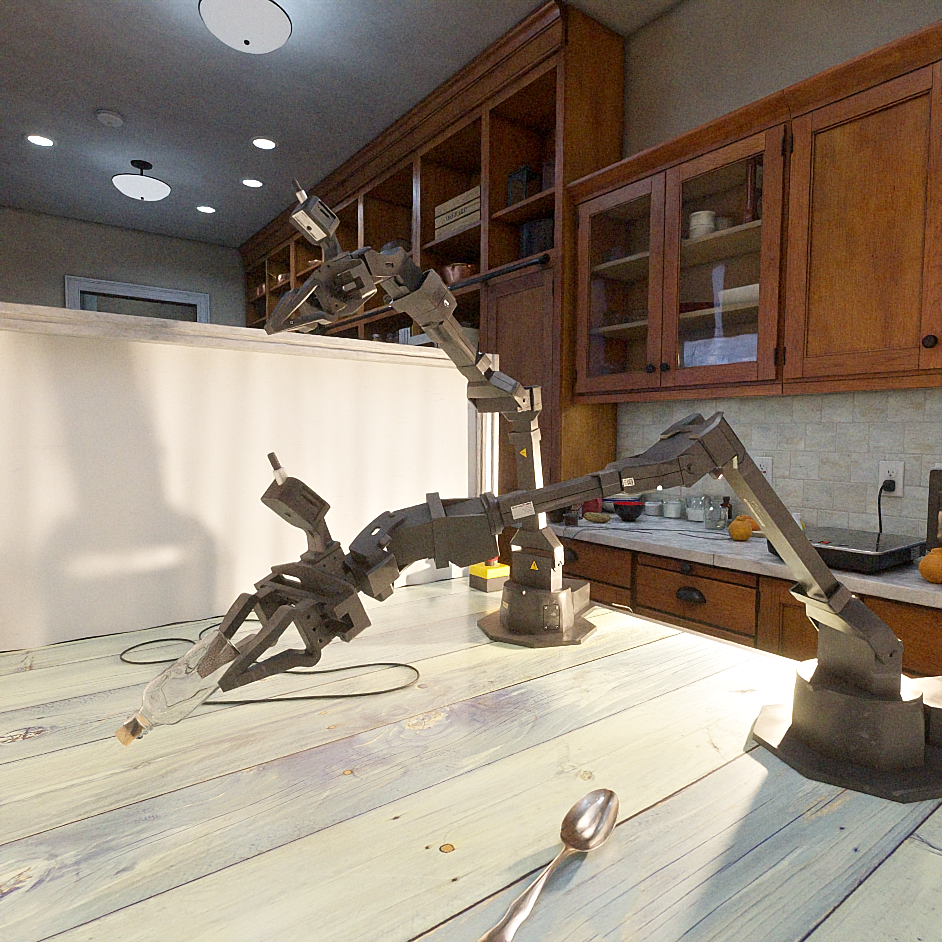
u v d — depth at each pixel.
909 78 1.630
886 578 1.475
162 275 5.573
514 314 2.852
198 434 1.166
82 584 1.069
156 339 1.073
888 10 1.948
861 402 2.032
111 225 5.316
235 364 1.201
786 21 2.200
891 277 1.684
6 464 0.997
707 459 0.623
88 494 1.066
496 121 2.987
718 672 0.937
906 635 1.416
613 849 0.535
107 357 1.072
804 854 0.530
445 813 0.584
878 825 0.570
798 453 2.199
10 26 2.711
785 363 1.911
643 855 0.527
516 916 0.454
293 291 0.767
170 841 0.541
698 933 0.445
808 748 0.692
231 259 5.923
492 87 2.892
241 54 2.900
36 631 1.024
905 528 1.942
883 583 1.429
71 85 3.170
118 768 0.658
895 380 1.692
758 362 1.979
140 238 5.454
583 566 2.214
